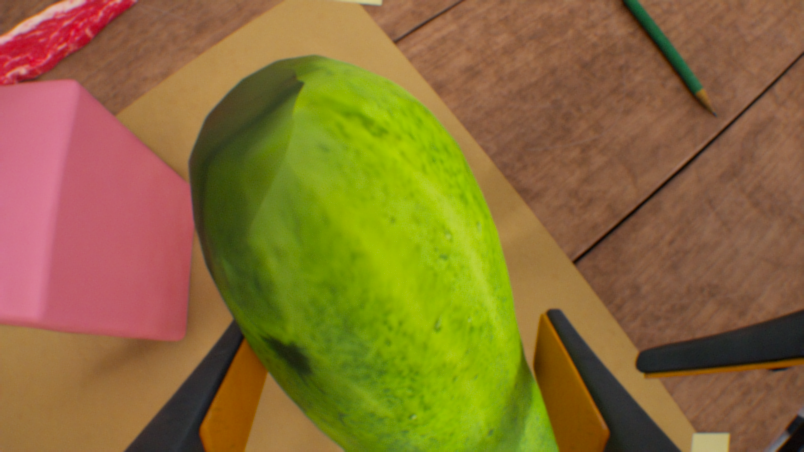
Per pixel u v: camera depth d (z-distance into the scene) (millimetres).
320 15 305
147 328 215
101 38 302
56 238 149
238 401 87
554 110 295
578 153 289
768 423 257
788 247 280
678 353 81
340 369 74
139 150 206
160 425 69
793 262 278
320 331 70
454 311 77
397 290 70
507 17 308
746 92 302
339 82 67
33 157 149
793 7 320
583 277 274
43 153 150
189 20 305
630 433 69
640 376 261
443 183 72
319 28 303
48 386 253
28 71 287
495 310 86
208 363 85
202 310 265
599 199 283
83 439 248
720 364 75
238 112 69
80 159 162
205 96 292
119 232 191
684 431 255
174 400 75
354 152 65
